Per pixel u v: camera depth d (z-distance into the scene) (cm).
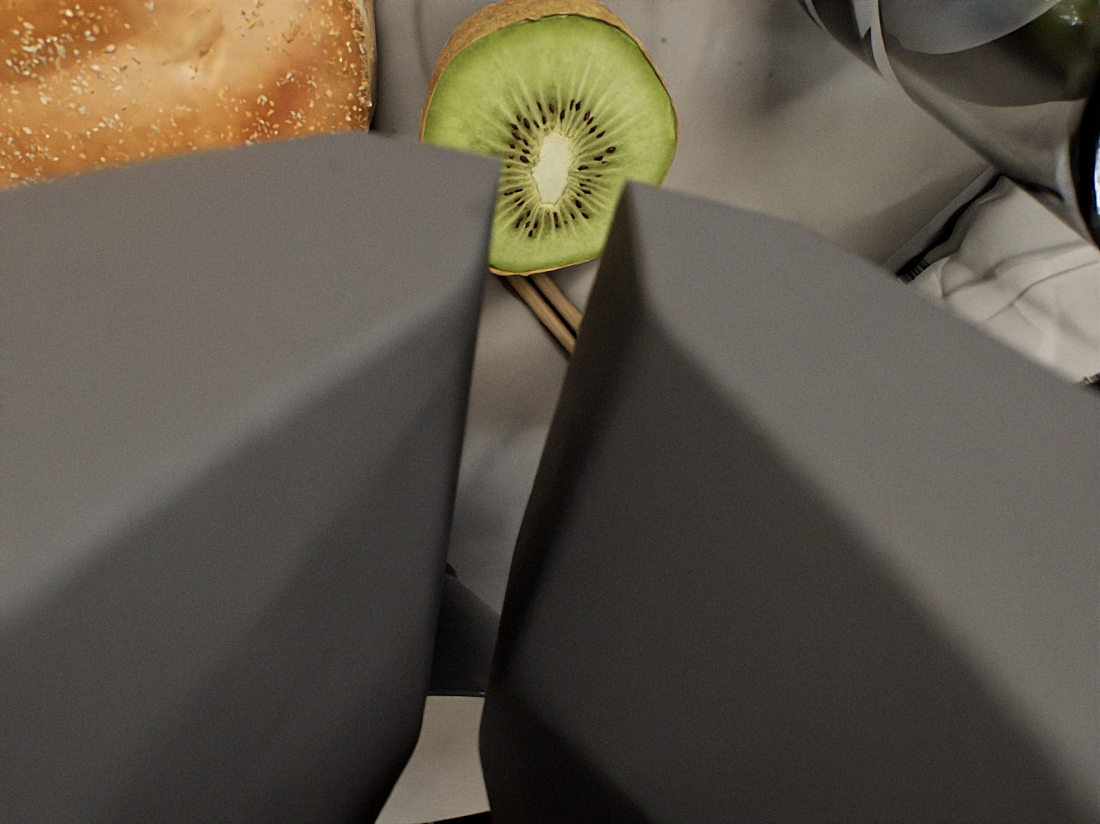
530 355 19.5
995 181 16.8
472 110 10.5
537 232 12.7
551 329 18.2
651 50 13.3
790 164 15.7
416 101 13.5
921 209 17.3
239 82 8.6
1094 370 12.5
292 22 8.4
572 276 17.5
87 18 7.6
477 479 23.9
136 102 8.4
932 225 17.7
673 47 13.3
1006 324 14.5
